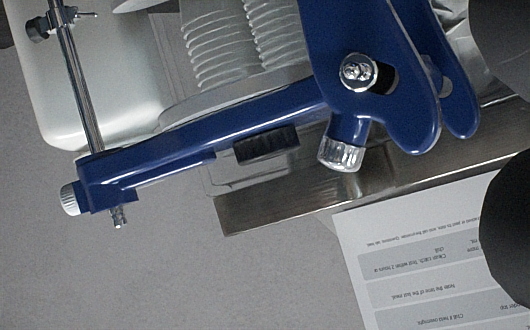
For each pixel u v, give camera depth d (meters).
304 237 0.644
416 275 0.591
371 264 0.612
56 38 0.449
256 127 0.298
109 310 0.785
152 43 0.486
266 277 0.671
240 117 0.299
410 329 0.601
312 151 0.628
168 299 0.738
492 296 0.560
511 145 0.410
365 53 0.242
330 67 0.248
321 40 0.248
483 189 0.551
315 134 0.624
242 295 0.689
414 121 0.241
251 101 0.297
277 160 0.647
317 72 0.249
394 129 0.243
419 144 0.241
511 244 0.087
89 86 0.448
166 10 0.657
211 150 0.328
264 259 0.670
